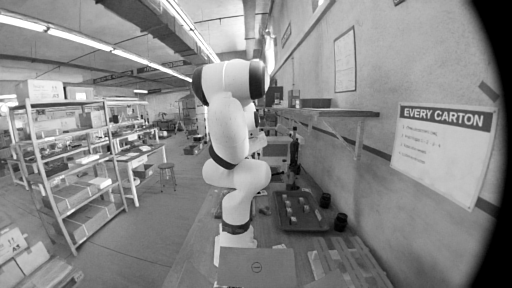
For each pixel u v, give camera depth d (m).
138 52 4.942
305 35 1.191
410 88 0.351
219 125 0.407
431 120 0.281
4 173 3.610
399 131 0.408
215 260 0.583
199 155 4.972
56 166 1.400
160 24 2.193
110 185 1.997
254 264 0.397
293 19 1.509
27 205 2.224
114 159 2.059
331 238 0.555
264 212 0.847
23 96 1.099
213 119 0.408
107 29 3.157
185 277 0.324
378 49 0.468
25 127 1.242
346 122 0.771
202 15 3.133
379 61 0.476
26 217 1.894
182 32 2.836
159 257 1.465
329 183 0.965
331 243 0.588
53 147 3.426
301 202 0.884
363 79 0.596
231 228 0.593
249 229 0.630
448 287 0.152
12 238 0.904
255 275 0.376
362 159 0.634
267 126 3.251
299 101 0.911
